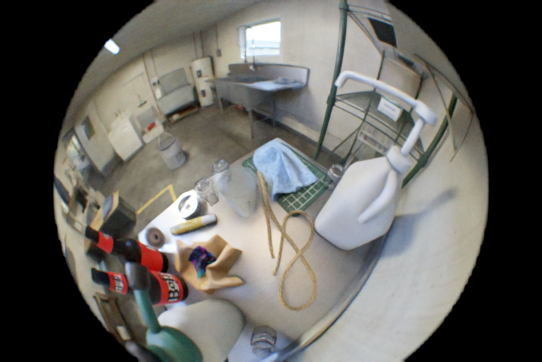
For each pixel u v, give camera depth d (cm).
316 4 37.9
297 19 70.0
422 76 29.0
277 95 188.1
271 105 212.6
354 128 132.5
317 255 32.8
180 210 38.4
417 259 12.2
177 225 34.1
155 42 83.2
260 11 75.4
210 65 226.5
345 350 7.6
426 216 16.3
